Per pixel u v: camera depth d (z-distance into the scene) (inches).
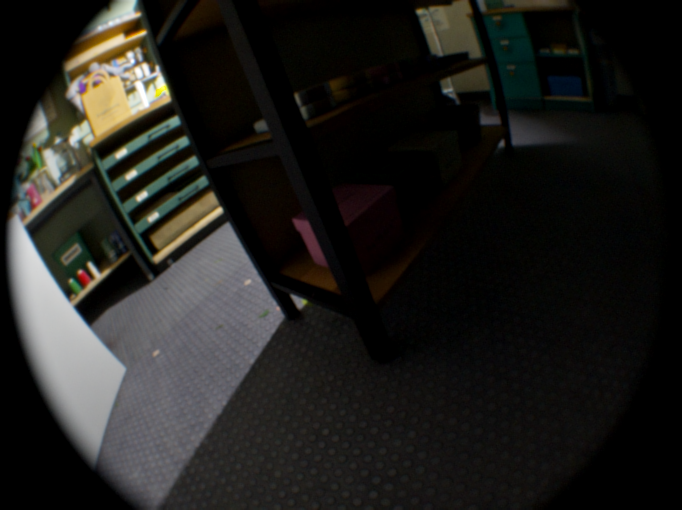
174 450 22.30
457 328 26.28
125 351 40.08
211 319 40.39
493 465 14.62
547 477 11.76
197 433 23.99
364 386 24.58
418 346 26.27
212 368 31.84
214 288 47.58
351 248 20.55
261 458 20.59
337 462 18.97
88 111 41.41
